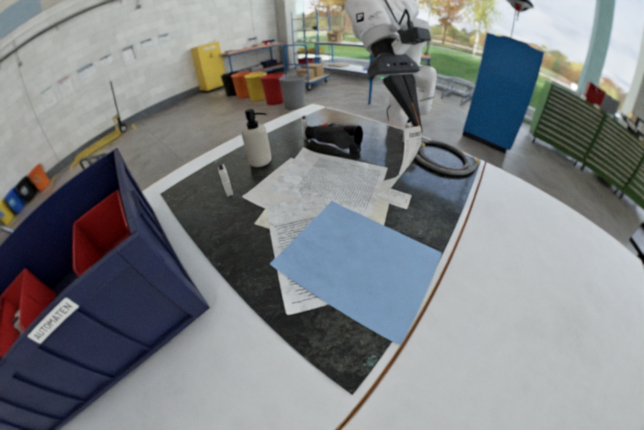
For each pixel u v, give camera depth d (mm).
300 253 446
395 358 301
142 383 244
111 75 2985
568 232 446
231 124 3063
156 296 260
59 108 2303
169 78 4142
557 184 1984
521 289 355
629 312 219
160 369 269
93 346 184
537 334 282
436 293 375
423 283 389
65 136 2675
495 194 567
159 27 3223
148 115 4189
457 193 568
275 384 276
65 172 2714
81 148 3117
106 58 2682
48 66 1646
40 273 282
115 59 2865
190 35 3909
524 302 334
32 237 253
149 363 273
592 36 1781
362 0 327
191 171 681
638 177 1360
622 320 217
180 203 566
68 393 139
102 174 382
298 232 485
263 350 314
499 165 2212
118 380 224
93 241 386
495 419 198
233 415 235
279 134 829
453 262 419
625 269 309
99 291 183
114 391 216
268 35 5508
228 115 3369
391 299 372
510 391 224
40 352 105
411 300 368
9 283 189
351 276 407
